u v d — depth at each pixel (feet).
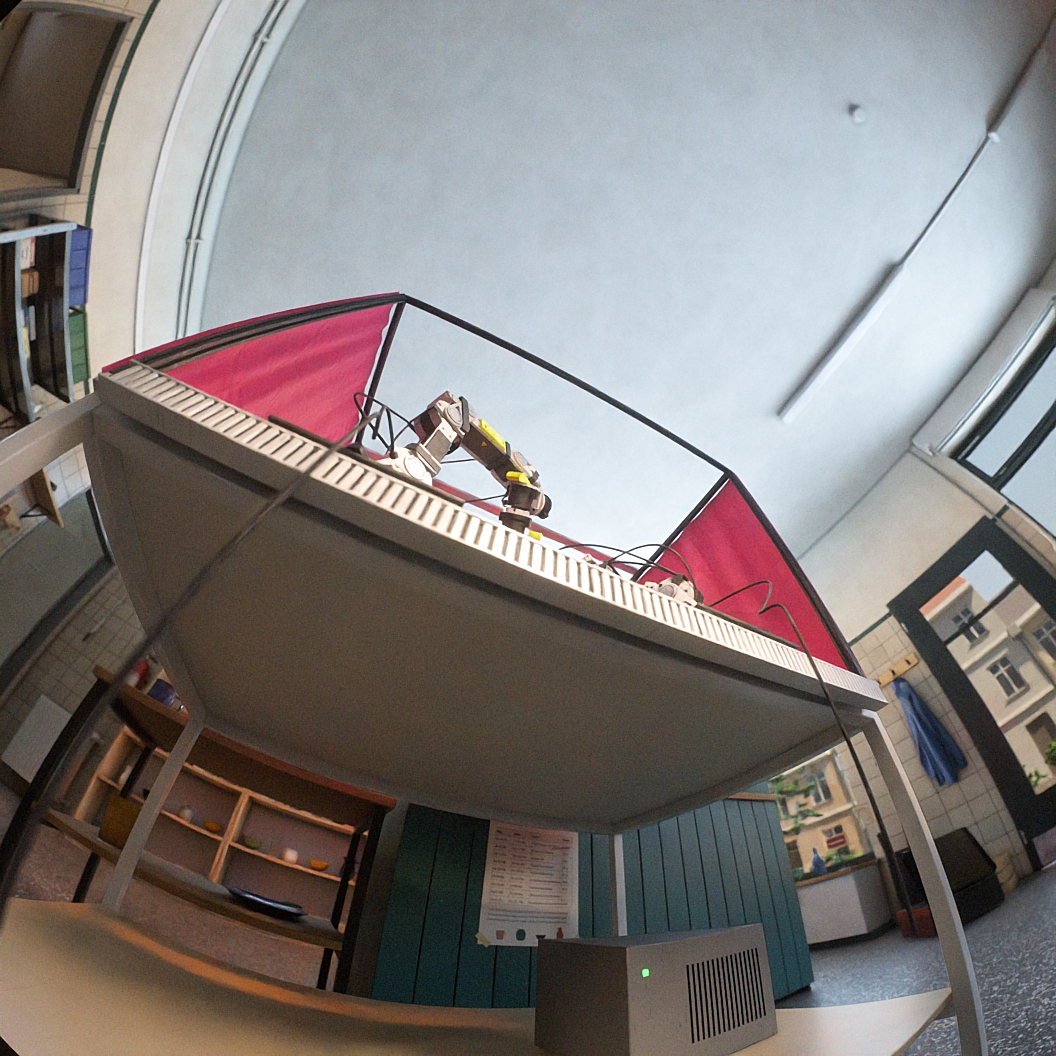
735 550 3.781
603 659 1.448
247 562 1.198
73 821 1.344
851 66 3.823
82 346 3.685
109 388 0.701
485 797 2.697
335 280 7.317
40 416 3.756
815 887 5.457
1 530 3.487
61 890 1.254
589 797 2.613
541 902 2.682
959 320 6.941
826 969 3.170
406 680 1.599
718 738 1.940
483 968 2.038
